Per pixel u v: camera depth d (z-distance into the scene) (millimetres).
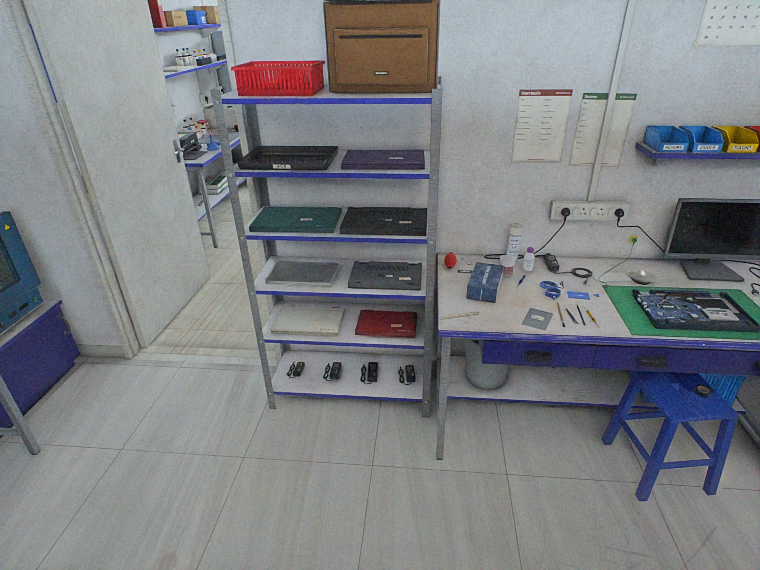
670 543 1833
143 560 1810
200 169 3838
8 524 1947
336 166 1899
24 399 2410
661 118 1941
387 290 2109
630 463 2155
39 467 2190
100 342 2829
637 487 2047
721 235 2014
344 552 1824
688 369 1813
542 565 1769
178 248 3241
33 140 2233
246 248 2021
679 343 1709
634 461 2164
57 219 2435
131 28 2659
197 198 4851
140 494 2058
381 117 2039
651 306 1861
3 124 2208
